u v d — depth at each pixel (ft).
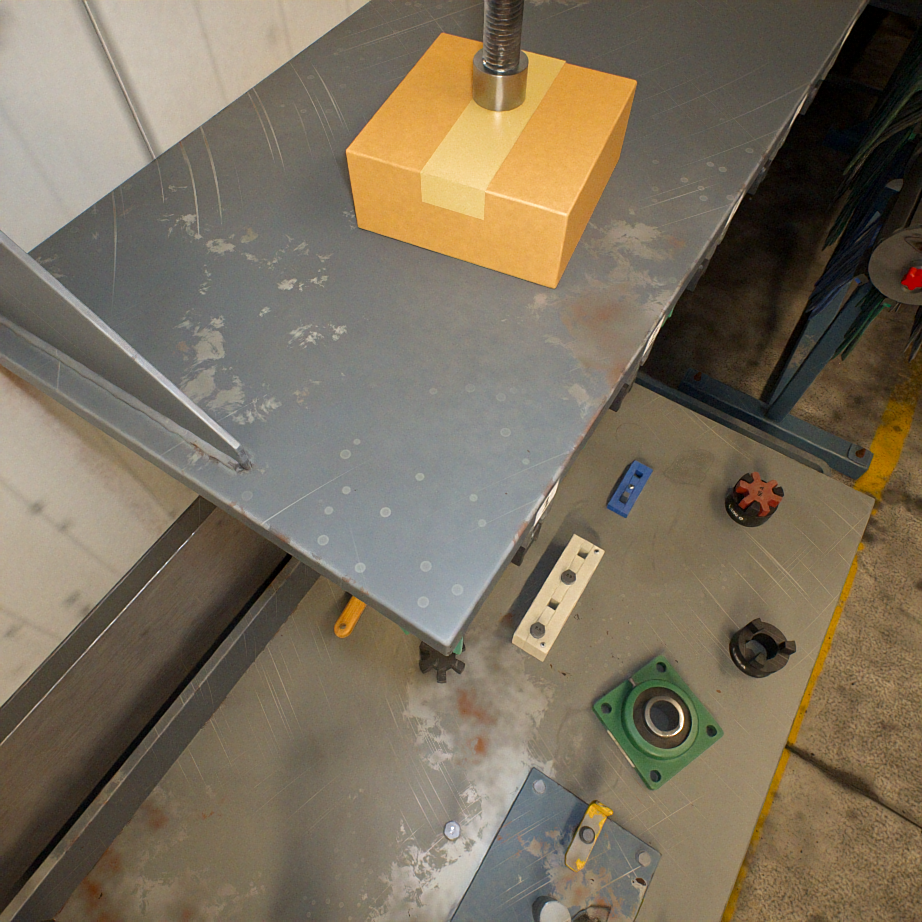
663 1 1.737
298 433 1.071
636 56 1.610
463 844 2.550
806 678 2.867
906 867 5.053
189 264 1.255
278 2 1.495
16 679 1.821
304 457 1.049
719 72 1.579
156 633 2.320
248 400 1.103
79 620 1.930
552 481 1.033
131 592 2.070
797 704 2.813
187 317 1.191
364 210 1.260
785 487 3.327
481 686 2.840
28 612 1.738
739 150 1.435
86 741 2.267
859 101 9.879
